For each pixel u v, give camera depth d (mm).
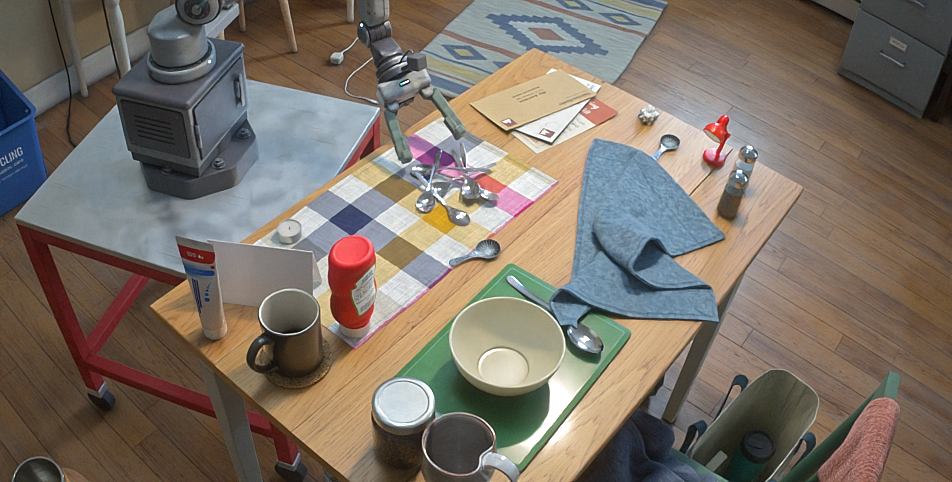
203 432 1874
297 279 1162
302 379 1104
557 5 3296
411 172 1405
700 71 3048
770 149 2745
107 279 2175
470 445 1005
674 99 2903
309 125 1650
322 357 1122
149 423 1877
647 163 1443
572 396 1110
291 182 1531
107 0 2196
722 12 3397
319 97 1716
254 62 2914
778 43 3260
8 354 1971
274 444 1869
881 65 2970
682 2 3424
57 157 2514
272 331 1036
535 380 1098
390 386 986
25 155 2267
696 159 1486
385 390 982
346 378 1117
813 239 2448
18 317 2058
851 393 2046
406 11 3205
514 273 1258
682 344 1189
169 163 1455
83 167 1533
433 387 1108
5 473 1732
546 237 1324
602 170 1439
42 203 1458
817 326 2204
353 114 1681
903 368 2109
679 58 3099
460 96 1571
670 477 1265
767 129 2824
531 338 1141
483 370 1123
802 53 3225
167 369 1989
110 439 1835
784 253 2397
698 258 1312
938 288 2334
